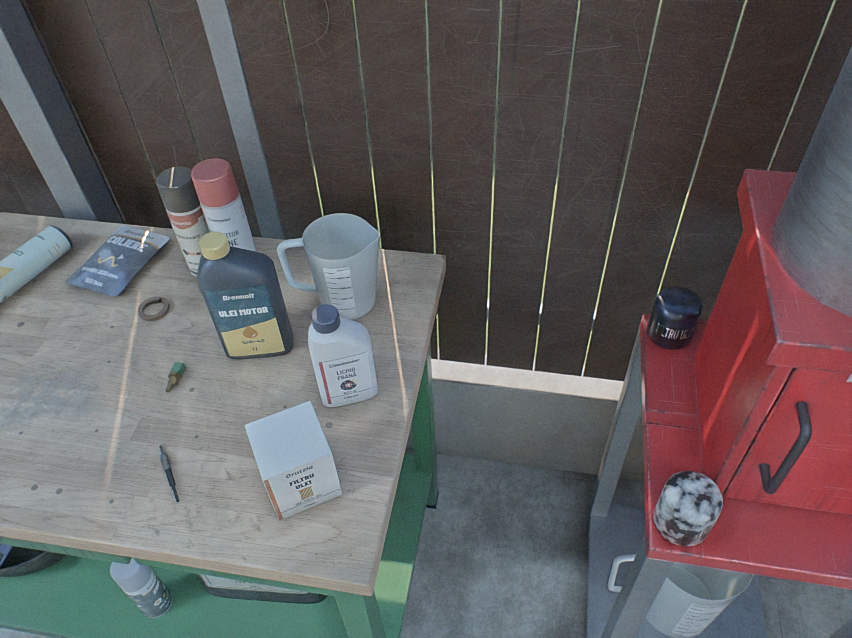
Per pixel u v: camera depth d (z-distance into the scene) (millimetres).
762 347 857
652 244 1372
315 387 1129
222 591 1542
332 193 1418
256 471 1033
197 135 1370
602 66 1127
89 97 1348
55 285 1302
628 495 1924
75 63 1297
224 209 1144
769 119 1145
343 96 1249
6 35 1167
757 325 885
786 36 1046
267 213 1484
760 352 862
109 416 1106
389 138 1297
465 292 1561
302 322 1222
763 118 1145
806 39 1045
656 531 1005
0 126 1441
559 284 1494
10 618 1566
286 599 1544
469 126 1250
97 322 1238
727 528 1004
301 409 969
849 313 768
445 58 1163
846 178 700
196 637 1524
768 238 854
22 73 1212
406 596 1566
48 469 1048
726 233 1323
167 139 1390
